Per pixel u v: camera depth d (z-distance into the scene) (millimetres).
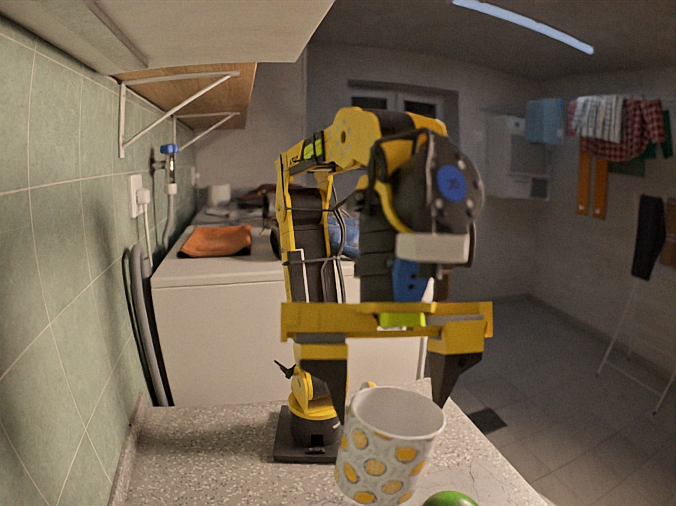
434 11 1824
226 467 514
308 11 338
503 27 1901
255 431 611
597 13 1312
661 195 1947
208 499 440
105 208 536
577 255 2910
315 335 294
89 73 414
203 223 1304
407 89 3034
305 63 1864
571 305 2995
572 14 1435
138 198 700
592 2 1214
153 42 378
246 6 312
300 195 537
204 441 570
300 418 551
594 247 2699
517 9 1578
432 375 321
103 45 319
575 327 2912
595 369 2197
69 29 265
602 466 1300
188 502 427
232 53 480
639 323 2198
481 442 564
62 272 369
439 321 303
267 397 772
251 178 1947
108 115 523
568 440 1562
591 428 1607
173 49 421
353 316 302
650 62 1680
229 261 776
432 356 325
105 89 491
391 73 2751
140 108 725
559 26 1656
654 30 1204
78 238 424
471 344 302
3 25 177
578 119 1939
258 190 1734
